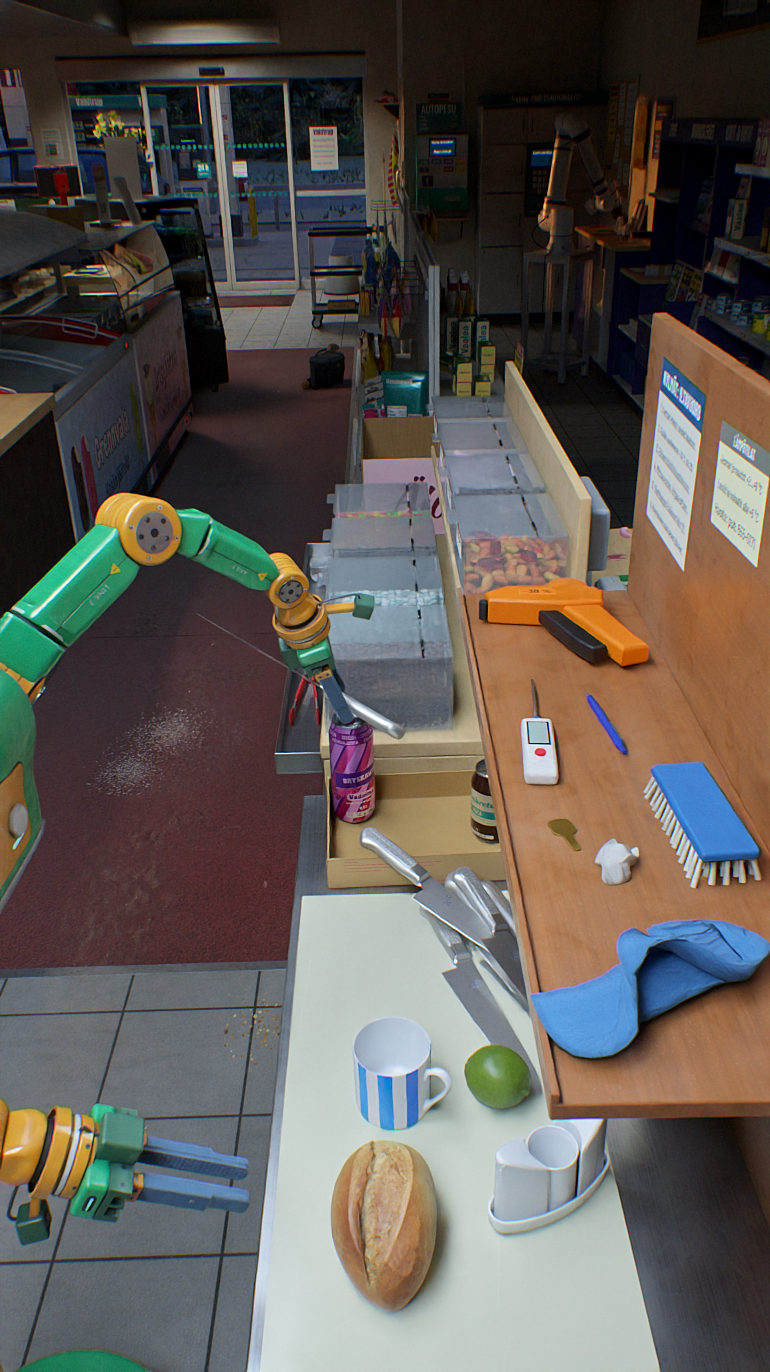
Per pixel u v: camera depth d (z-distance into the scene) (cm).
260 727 359.2
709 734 115.8
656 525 135.6
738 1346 93.1
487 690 127.4
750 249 489.3
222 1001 247.9
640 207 827.1
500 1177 99.1
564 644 137.9
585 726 119.4
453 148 982.9
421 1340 93.8
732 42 620.1
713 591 113.1
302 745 182.8
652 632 139.2
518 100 939.3
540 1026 79.0
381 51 1155.0
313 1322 95.4
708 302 592.2
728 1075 76.0
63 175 746.1
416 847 155.6
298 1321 95.5
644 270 720.5
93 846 302.3
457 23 954.9
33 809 104.3
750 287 556.6
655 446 135.2
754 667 101.2
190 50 1152.7
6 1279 190.5
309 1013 127.7
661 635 134.7
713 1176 107.5
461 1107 115.2
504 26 956.5
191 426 716.6
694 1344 93.3
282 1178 108.1
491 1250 100.9
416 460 360.5
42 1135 87.7
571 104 984.0
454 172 992.3
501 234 989.1
